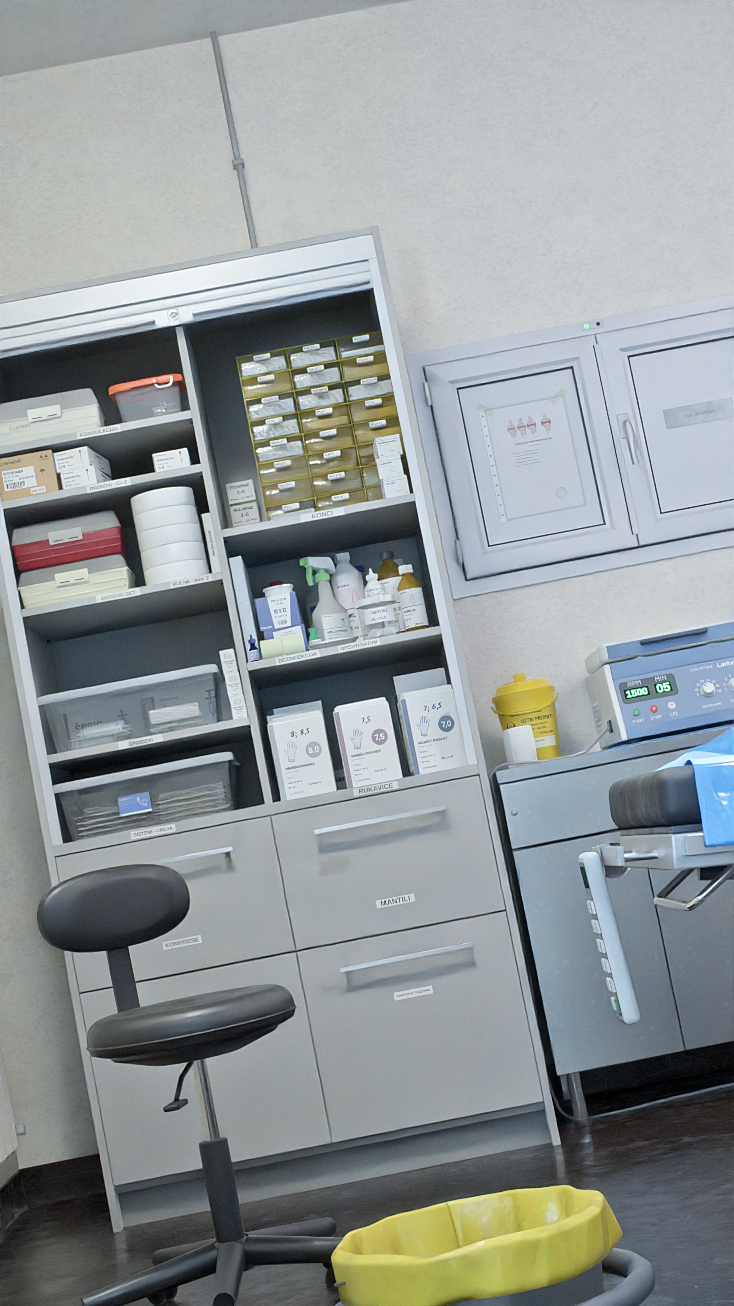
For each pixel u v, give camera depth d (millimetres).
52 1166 5242
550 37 5538
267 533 4874
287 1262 3472
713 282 5475
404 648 4985
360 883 4683
